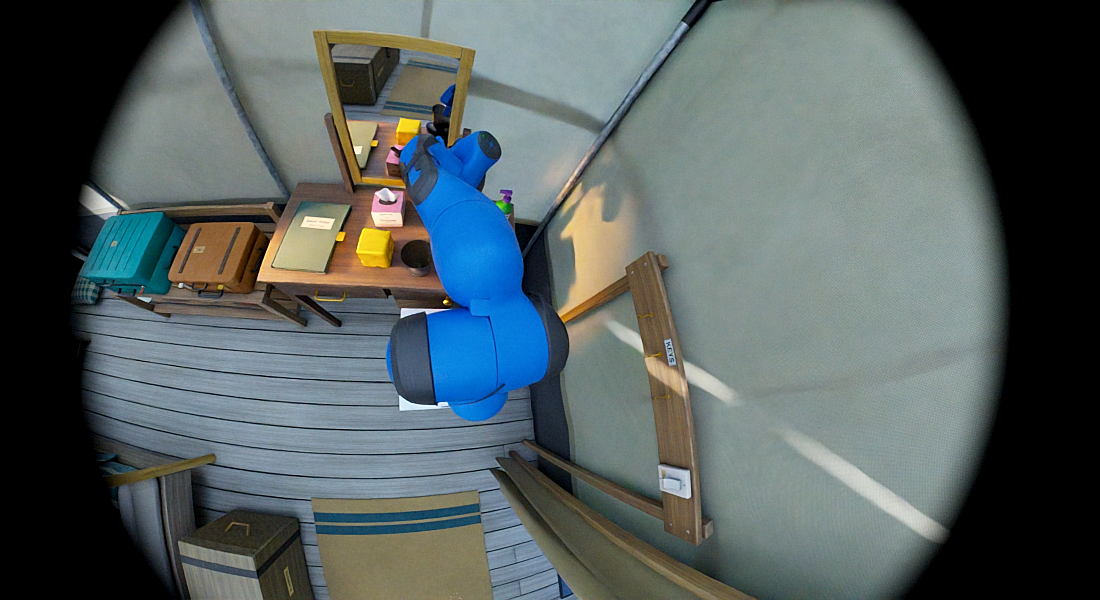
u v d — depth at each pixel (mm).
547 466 1197
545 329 262
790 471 260
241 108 357
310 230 659
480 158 423
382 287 742
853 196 197
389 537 898
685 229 524
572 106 696
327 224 693
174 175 389
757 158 340
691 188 499
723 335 437
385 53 368
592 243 924
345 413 1071
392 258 781
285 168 667
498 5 374
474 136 406
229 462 646
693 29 390
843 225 219
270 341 990
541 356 255
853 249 208
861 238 194
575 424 987
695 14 341
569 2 377
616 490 606
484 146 414
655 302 532
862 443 167
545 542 643
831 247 240
